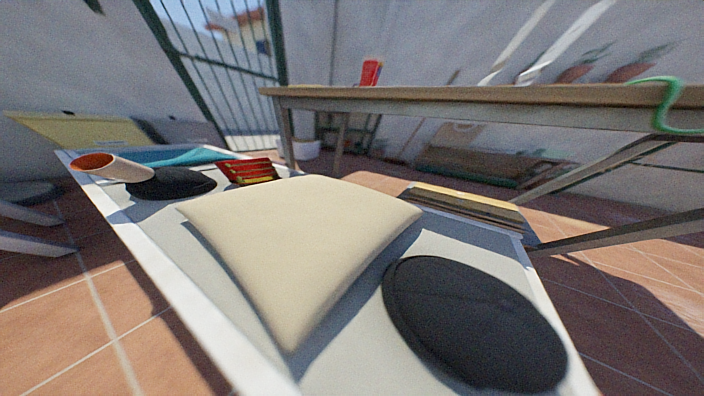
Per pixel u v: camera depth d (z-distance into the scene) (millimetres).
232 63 3023
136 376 282
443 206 666
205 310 191
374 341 180
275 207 260
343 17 1395
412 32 1264
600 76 1013
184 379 283
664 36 842
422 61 1356
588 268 621
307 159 1792
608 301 497
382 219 276
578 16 911
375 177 1429
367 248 219
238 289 220
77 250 493
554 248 451
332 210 268
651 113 232
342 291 190
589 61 935
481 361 132
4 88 671
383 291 224
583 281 560
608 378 333
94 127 727
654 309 486
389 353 172
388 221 278
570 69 982
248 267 185
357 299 221
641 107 231
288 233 216
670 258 723
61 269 442
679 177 1149
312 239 211
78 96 801
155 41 853
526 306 160
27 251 419
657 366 359
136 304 381
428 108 359
